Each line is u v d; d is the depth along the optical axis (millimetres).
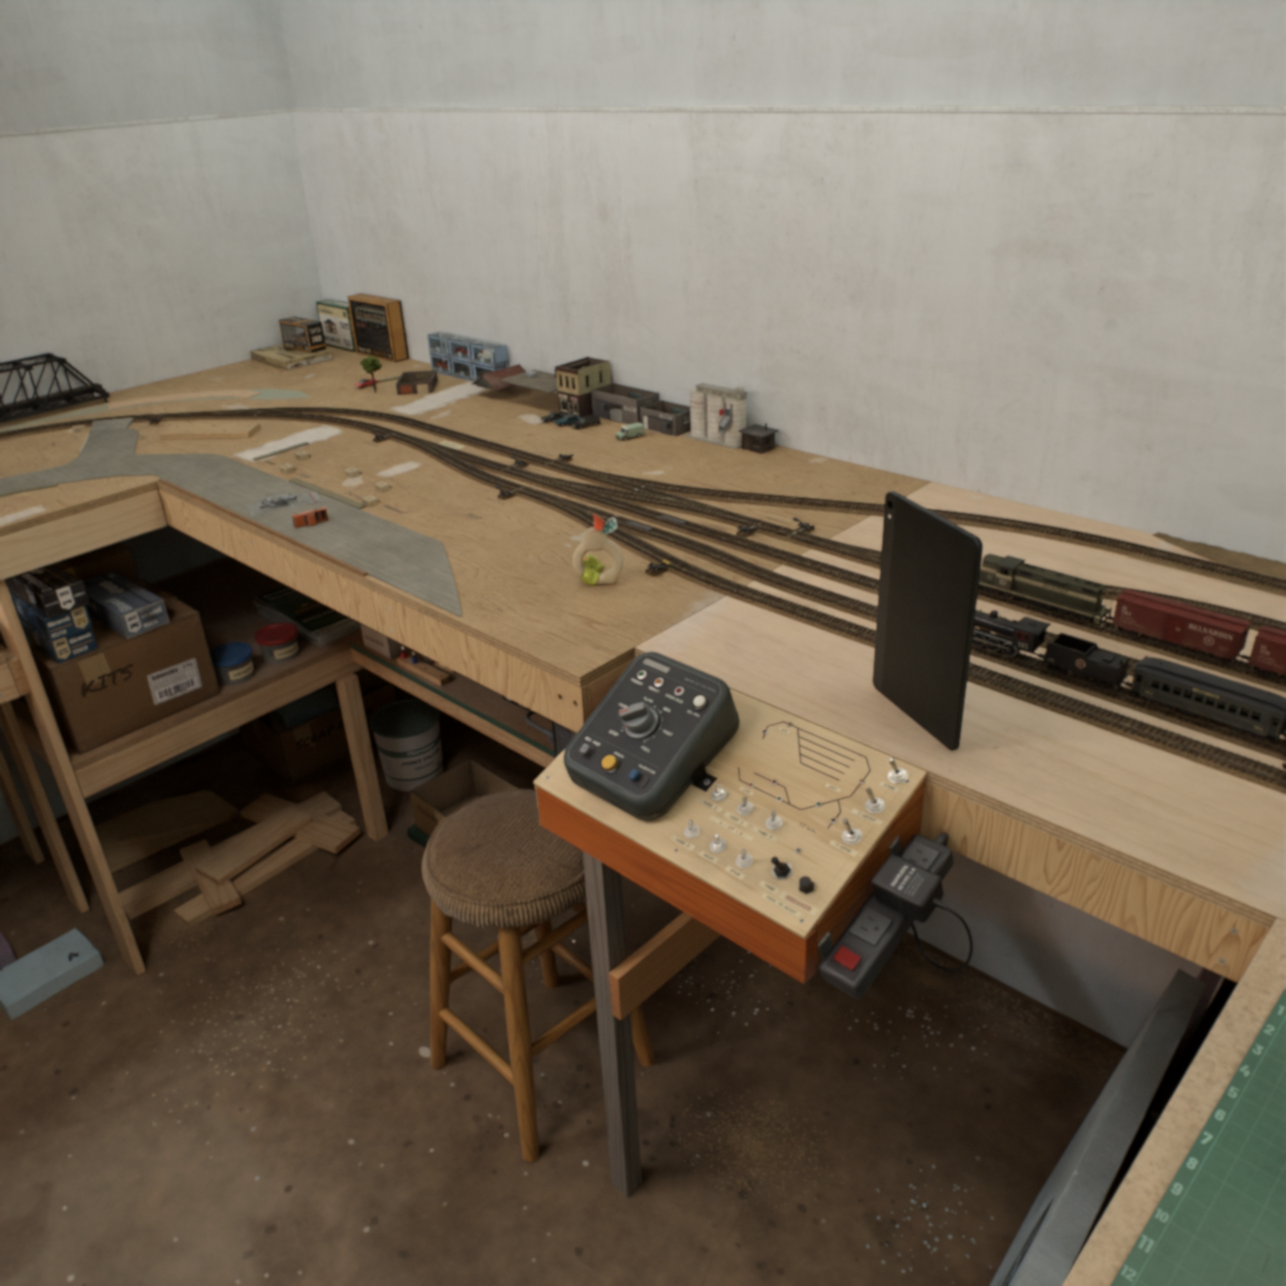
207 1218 1852
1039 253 1586
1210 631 1267
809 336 1917
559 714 1394
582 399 2246
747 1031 2154
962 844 1139
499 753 3048
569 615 1478
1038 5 1481
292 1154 1954
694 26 1862
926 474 1860
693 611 1472
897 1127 1950
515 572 1608
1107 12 1427
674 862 1137
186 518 2003
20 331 2433
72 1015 2266
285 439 2225
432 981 1988
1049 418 1672
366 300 2729
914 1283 1704
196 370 2754
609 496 1837
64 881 2534
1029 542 1622
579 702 1352
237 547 1894
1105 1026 2077
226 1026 2222
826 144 1753
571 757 1228
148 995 2306
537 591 1548
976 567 1049
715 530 1694
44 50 2306
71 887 2503
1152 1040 1363
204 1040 2193
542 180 2218
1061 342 1614
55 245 2432
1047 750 1154
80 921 2517
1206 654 1305
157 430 2322
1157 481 1595
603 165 2091
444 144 2379
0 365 2415
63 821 2857
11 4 2238
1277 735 1115
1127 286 1520
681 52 1900
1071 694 1249
